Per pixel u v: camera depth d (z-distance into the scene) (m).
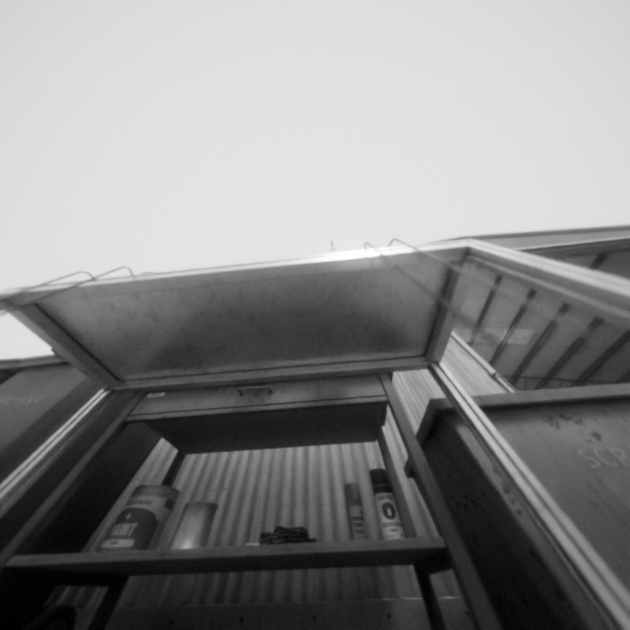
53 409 0.783
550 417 0.608
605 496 0.463
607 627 0.286
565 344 7.535
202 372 0.757
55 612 0.676
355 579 0.908
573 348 7.508
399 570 0.915
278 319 0.619
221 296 0.567
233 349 0.690
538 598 0.421
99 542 1.098
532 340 7.688
